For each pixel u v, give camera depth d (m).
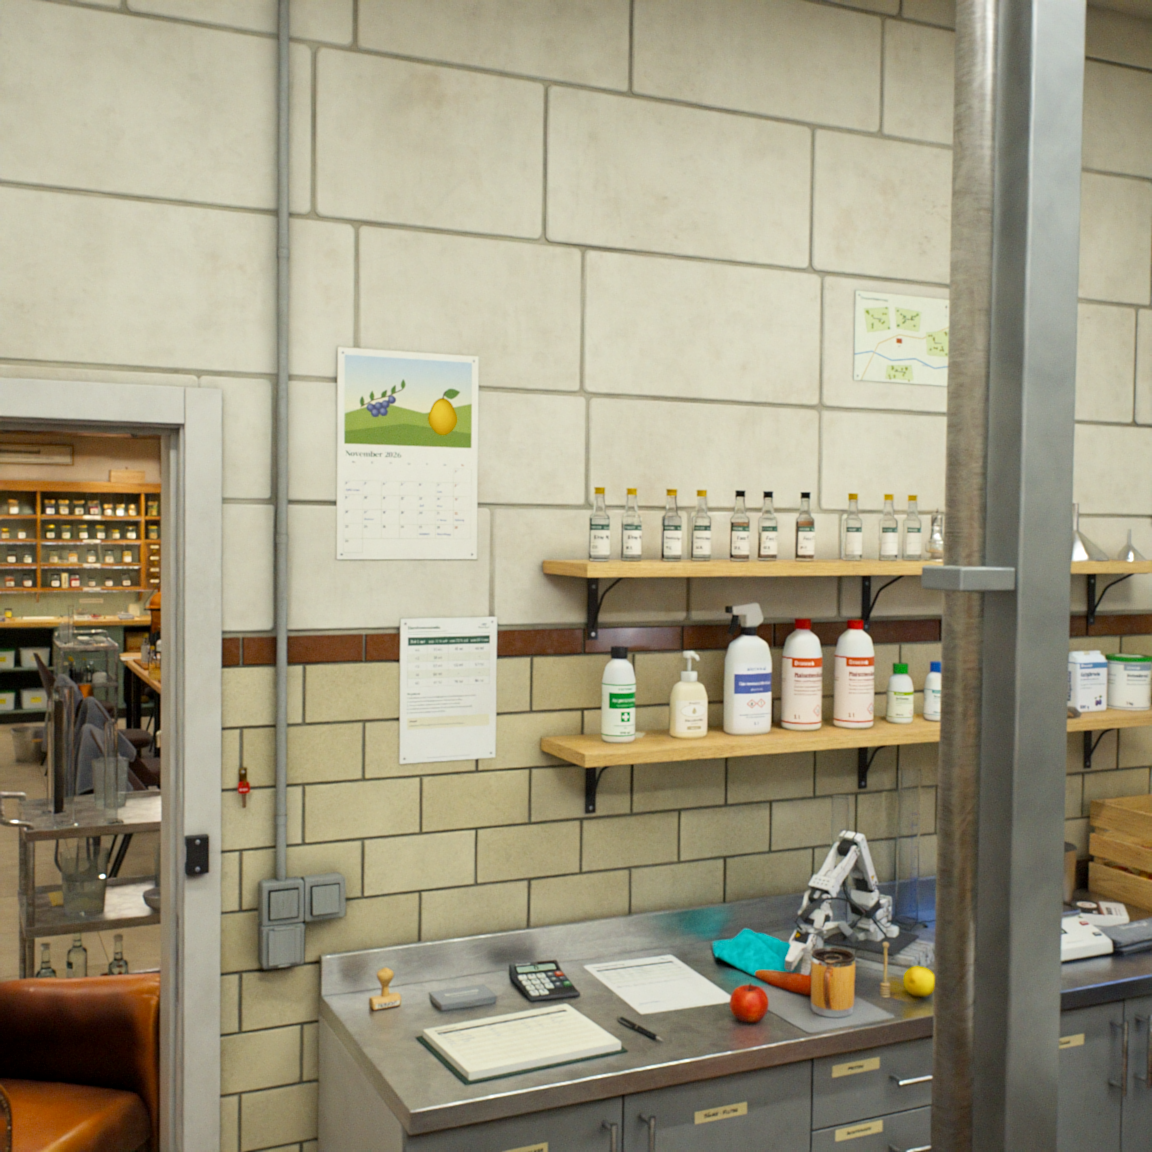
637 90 2.905
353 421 2.663
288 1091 2.662
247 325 2.573
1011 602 1.338
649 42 2.914
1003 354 1.347
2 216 2.383
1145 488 3.593
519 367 2.814
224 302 2.553
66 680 8.221
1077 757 3.526
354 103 2.643
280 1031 2.651
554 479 2.858
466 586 2.781
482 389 2.787
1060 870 1.366
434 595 2.753
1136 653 3.602
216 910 2.574
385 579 2.707
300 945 2.617
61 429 2.475
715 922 3.044
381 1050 2.396
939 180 3.264
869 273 3.183
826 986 2.533
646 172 2.922
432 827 2.769
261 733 2.612
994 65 1.310
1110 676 3.424
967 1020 1.340
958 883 1.334
